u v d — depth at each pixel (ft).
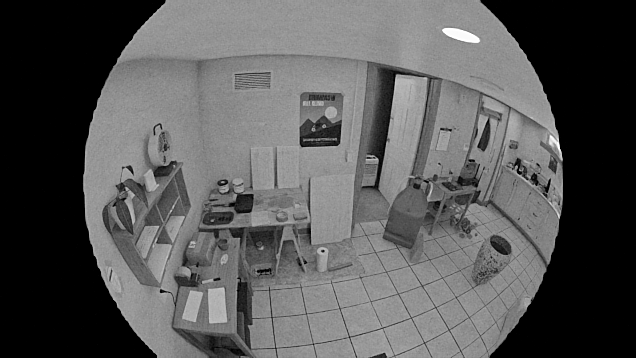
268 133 6.538
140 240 2.229
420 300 5.945
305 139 6.917
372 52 3.906
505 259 4.989
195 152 5.418
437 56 2.744
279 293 6.150
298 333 4.954
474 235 8.844
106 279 1.081
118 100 1.680
